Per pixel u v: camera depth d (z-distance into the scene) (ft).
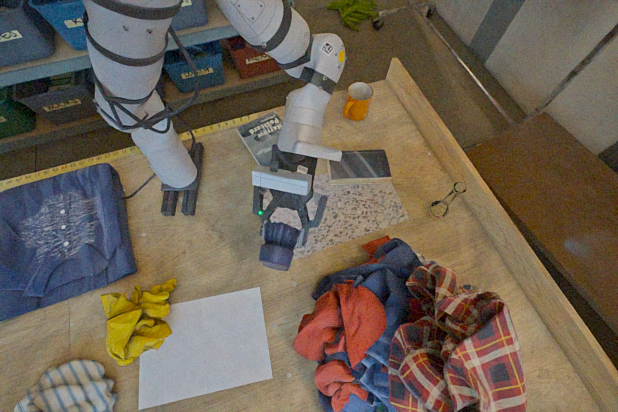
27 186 2.758
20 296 2.429
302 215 1.767
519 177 4.755
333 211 2.858
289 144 1.668
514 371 1.388
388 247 2.328
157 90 6.511
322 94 1.652
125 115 1.771
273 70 7.185
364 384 1.791
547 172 4.807
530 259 2.398
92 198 2.782
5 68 5.130
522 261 2.482
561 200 4.591
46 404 2.028
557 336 2.380
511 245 2.542
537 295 2.442
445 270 1.880
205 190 2.931
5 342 2.323
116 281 2.539
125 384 2.219
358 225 2.802
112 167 2.909
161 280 2.551
